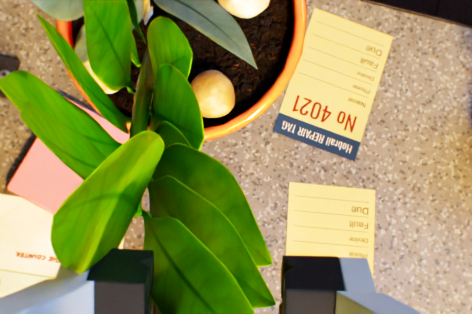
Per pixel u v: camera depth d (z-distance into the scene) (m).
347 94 0.840
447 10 1.901
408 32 0.862
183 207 0.214
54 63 0.814
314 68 0.842
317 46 0.847
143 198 0.798
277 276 0.797
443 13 1.899
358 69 0.847
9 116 0.799
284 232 0.806
